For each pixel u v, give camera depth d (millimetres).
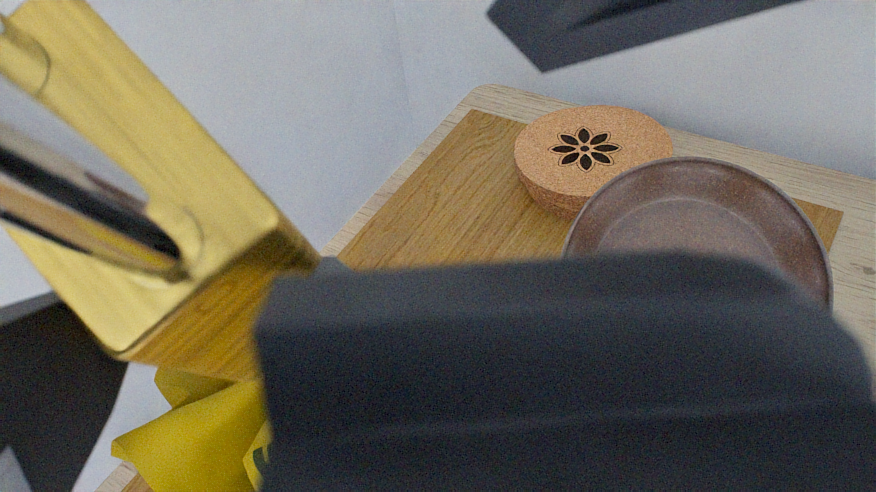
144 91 90
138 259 74
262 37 553
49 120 55
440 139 602
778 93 538
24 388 87
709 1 76
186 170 87
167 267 80
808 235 419
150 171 88
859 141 529
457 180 563
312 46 604
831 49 497
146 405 577
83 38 92
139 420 576
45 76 90
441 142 597
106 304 84
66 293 85
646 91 597
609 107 574
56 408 93
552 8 77
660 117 606
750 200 437
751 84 545
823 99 523
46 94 90
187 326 89
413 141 791
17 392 86
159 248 75
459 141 596
